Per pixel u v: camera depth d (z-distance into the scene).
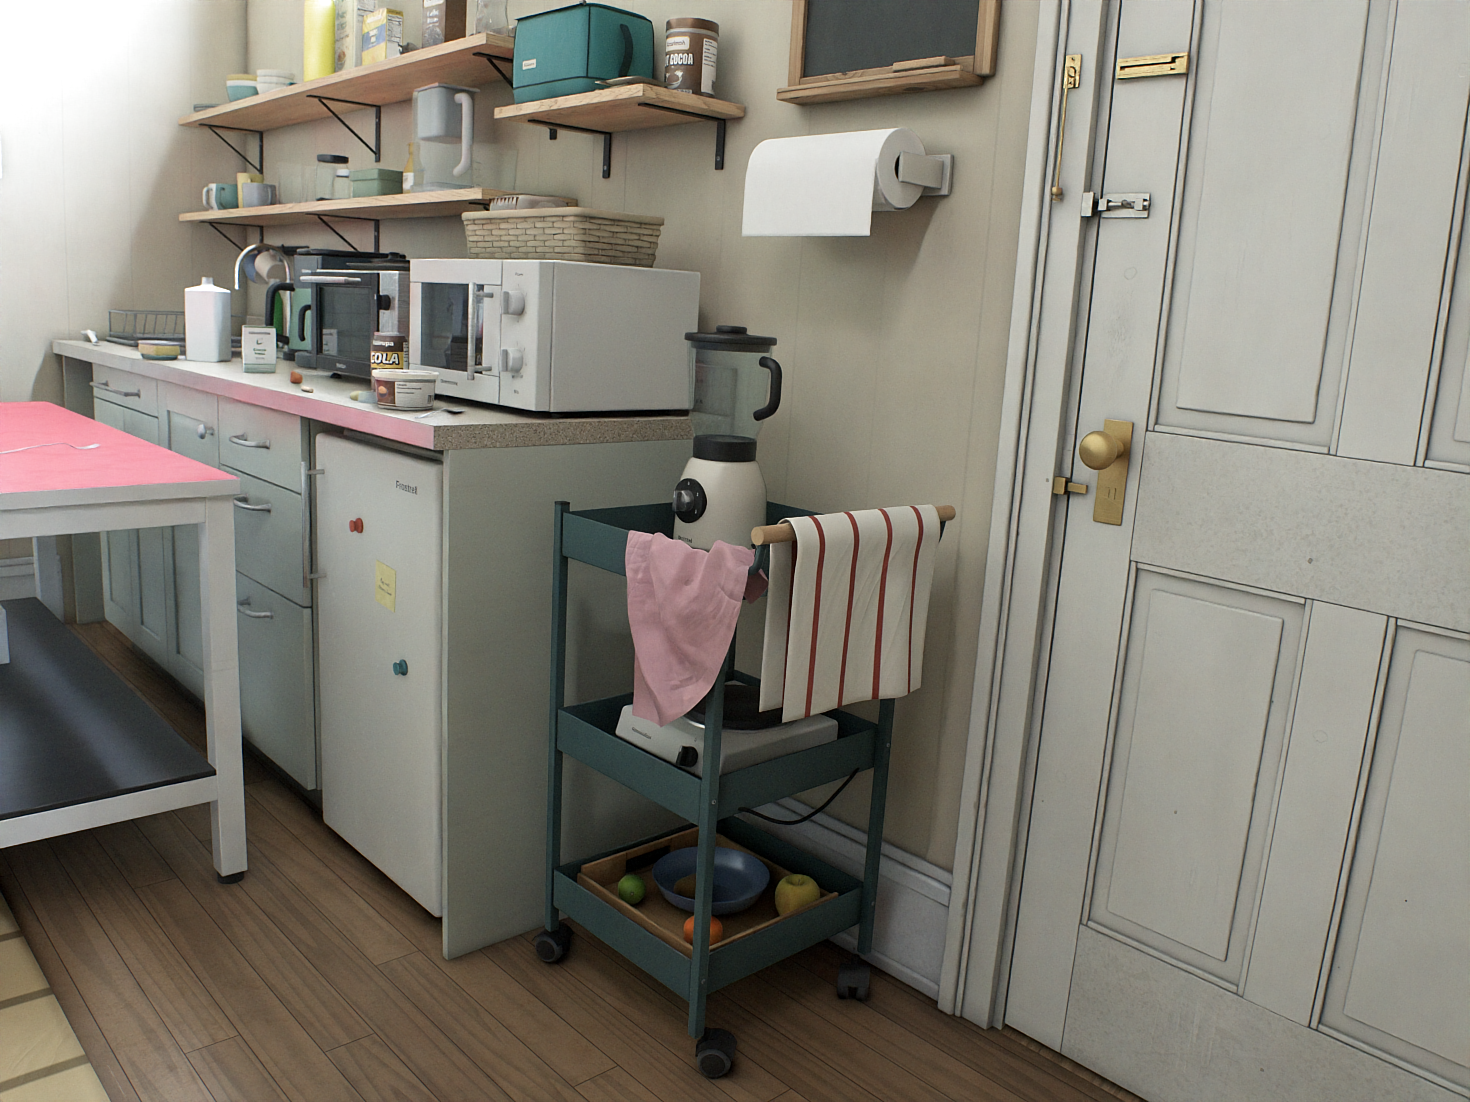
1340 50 1.332
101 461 2.101
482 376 2.003
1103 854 1.683
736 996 1.893
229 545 2.021
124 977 1.818
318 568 2.222
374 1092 1.599
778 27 1.983
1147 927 1.635
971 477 1.781
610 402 1.994
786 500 2.081
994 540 1.720
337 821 2.277
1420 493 1.315
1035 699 1.733
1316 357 1.392
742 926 1.874
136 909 2.022
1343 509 1.381
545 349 1.886
